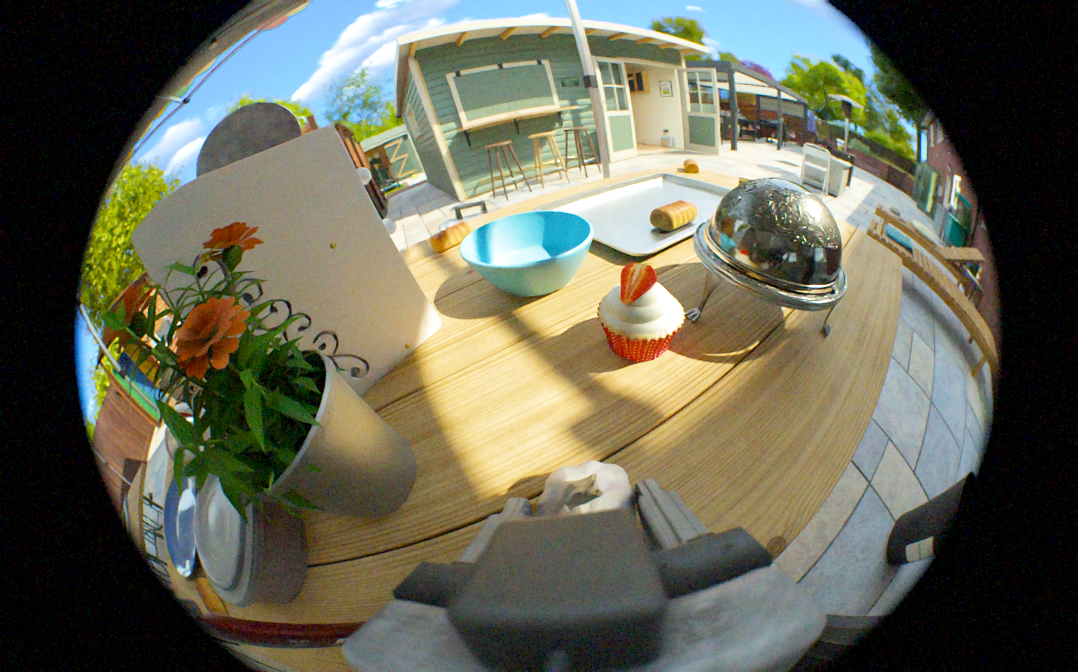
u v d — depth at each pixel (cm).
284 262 15.1
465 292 34.4
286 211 13.6
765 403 16.3
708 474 14.3
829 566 28.7
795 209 12.9
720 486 13.4
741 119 537.0
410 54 174.1
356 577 11.8
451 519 15.4
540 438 18.9
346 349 22.2
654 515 8.8
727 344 20.9
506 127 302.9
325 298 19.1
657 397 19.2
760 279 17.2
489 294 32.9
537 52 230.3
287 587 8.5
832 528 38.7
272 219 13.0
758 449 14.2
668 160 365.4
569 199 48.9
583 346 24.3
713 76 258.1
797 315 20.9
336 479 10.7
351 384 23.7
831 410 13.7
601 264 33.0
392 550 14.4
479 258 32.1
